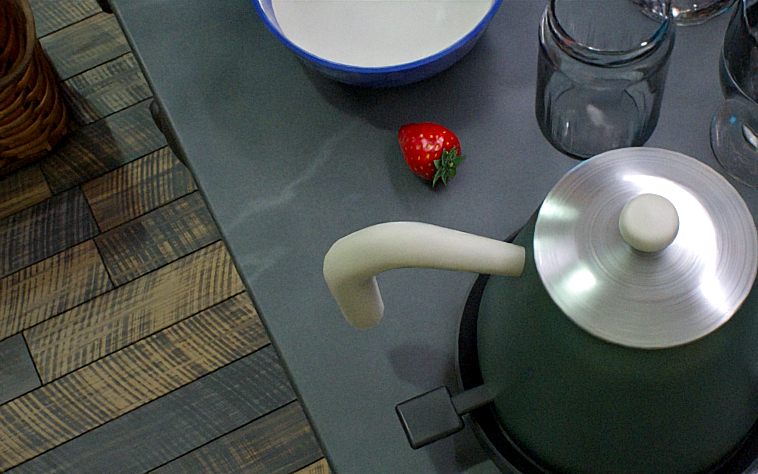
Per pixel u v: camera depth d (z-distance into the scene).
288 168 0.810
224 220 0.798
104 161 1.880
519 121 0.812
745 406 0.658
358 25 0.840
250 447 1.692
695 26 0.831
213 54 0.848
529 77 0.825
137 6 0.867
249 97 0.833
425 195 0.796
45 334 1.777
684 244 0.596
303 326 0.766
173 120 0.829
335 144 0.814
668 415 0.627
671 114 0.807
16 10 1.851
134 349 1.759
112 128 1.902
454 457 0.728
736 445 0.690
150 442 1.704
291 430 1.697
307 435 1.693
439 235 0.617
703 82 0.814
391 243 0.616
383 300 0.769
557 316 0.605
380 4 0.845
